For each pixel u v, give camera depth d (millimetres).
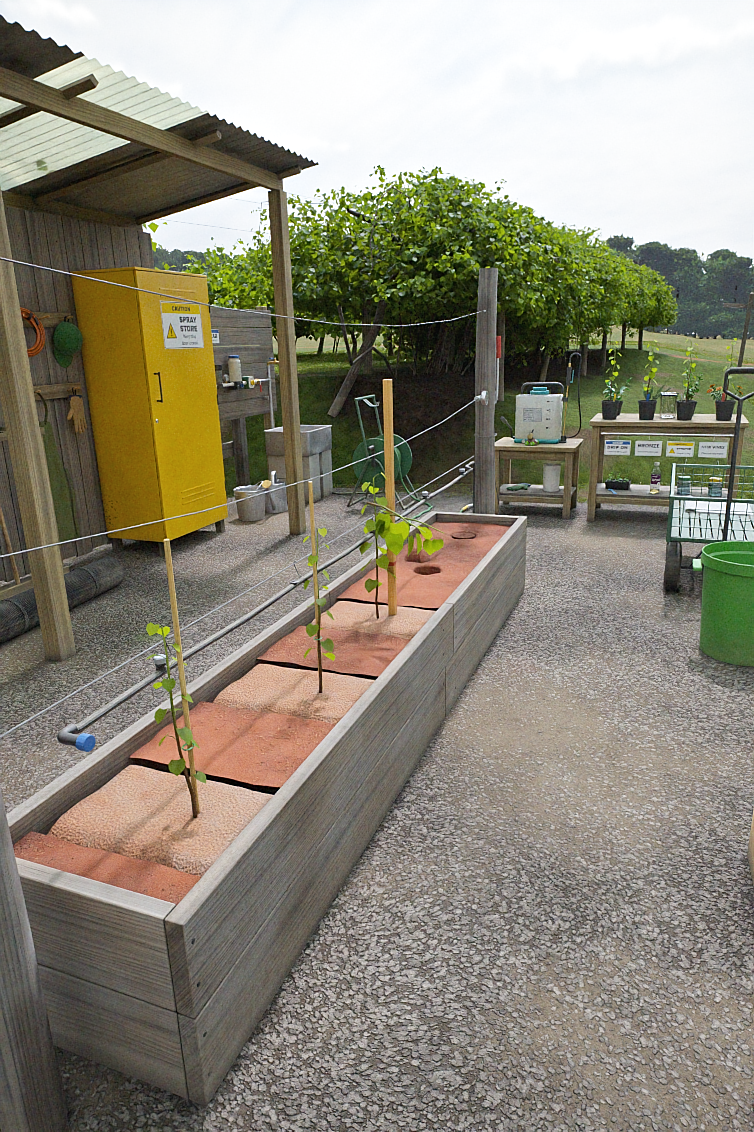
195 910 1227
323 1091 1334
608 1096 1311
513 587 3653
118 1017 1332
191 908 1229
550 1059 1381
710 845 1943
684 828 2013
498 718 2623
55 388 4364
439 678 2517
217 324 5670
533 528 5211
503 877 1850
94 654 3275
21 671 3123
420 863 1908
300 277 7147
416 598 2802
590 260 10098
